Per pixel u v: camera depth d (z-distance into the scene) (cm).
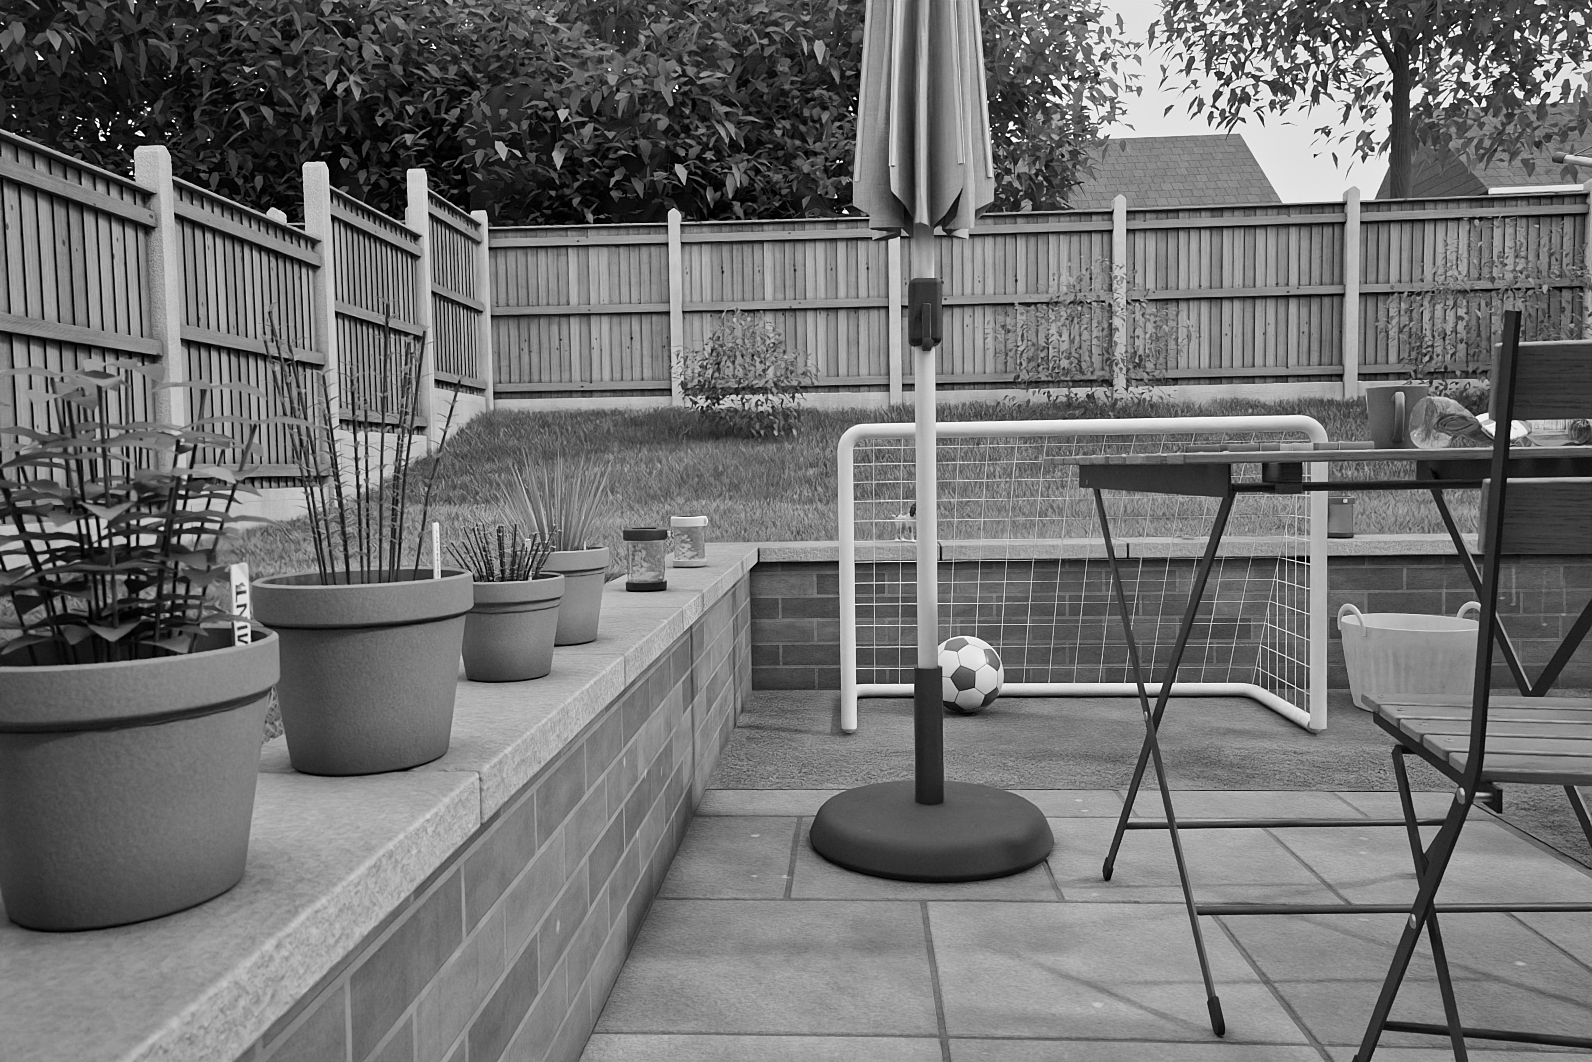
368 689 95.4
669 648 210.9
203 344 592.6
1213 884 195.0
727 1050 142.0
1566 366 89.2
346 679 94.8
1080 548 358.6
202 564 66.5
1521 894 189.8
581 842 143.5
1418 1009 150.9
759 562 366.6
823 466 824.8
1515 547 92.6
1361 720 315.2
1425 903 107.7
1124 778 260.6
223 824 68.9
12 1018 55.0
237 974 60.0
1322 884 194.7
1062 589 361.6
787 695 359.5
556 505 170.4
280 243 664.6
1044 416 950.2
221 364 608.1
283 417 72.2
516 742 108.3
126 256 532.2
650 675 191.6
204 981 58.3
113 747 63.5
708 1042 144.1
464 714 120.3
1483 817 230.0
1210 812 234.7
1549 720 116.2
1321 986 157.5
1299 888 192.9
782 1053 141.1
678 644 221.4
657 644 183.2
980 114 211.8
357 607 93.4
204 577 69.1
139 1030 53.4
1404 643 313.2
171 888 66.6
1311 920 179.7
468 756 102.6
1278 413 937.8
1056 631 362.3
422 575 110.1
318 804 88.7
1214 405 972.4
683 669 227.2
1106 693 348.8
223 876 69.7
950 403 1007.3
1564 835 219.1
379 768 96.9
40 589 65.7
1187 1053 140.1
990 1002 153.7
